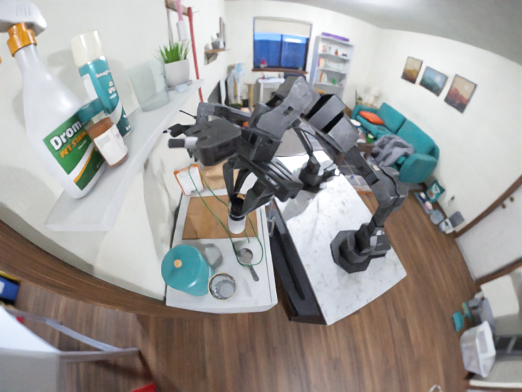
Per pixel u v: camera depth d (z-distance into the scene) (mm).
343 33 2114
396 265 606
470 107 947
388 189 309
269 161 235
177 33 494
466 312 816
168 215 613
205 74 1131
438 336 794
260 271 533
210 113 509
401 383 617
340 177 950
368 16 1455
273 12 1833
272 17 1953
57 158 96
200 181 704
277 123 185
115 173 177
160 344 886
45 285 94
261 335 1025
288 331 1046
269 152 224
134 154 203
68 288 135
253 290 493
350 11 1504
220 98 2011
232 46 2345
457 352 598
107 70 148
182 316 552
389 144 1992
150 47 342
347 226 740
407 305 1075
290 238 732
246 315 1120
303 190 869
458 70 886
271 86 2775
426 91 1591
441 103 1399
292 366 866
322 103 178
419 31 1091
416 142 1862
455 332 749
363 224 551
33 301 641
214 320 1076
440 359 632
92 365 568
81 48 87
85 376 464
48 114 70
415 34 1233
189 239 592
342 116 173
